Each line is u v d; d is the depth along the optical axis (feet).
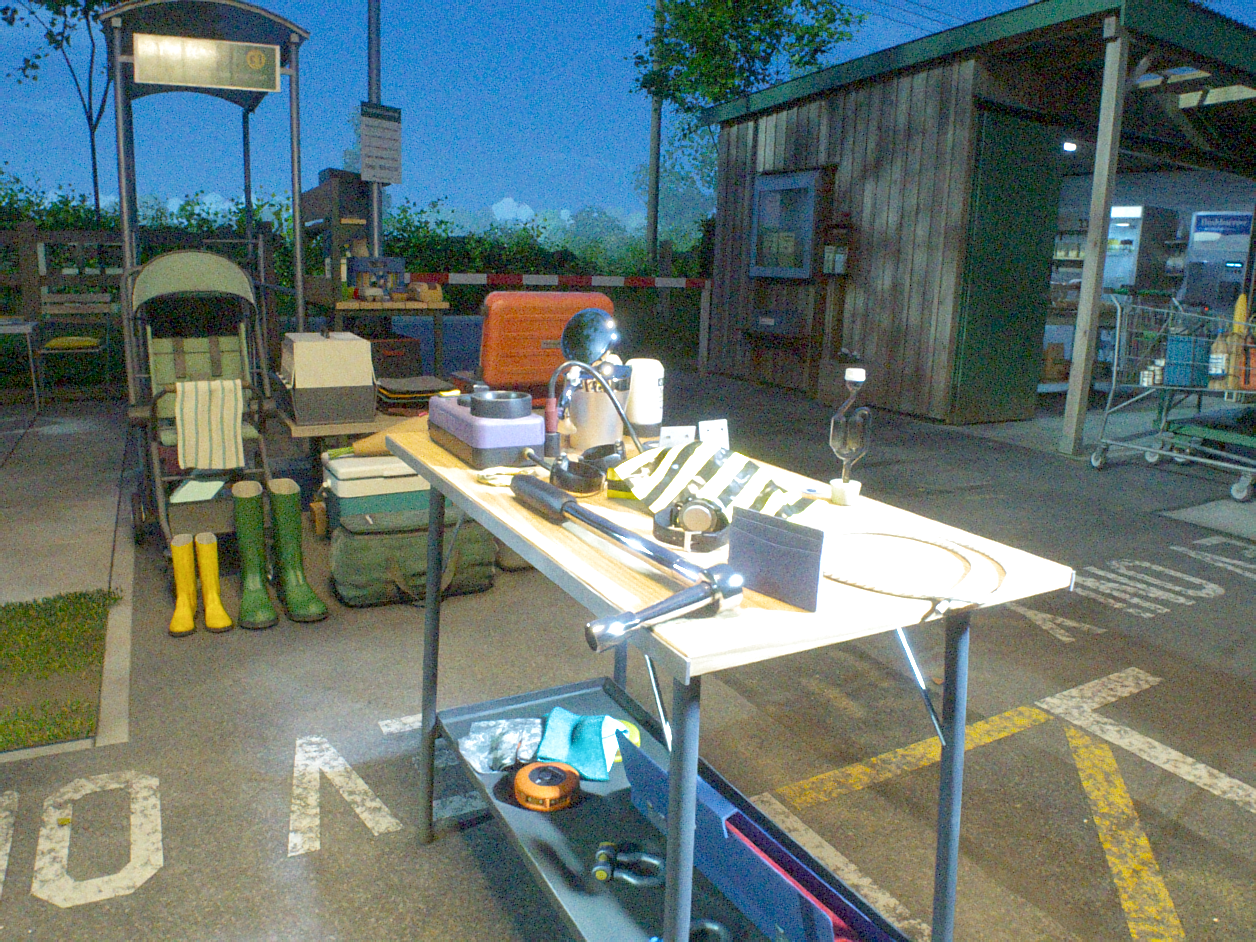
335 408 10.358
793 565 2.433
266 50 13.305
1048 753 6.404
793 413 21.666
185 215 48.640
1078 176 34.312
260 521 8.446
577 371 4.268
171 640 7.801
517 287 59.155
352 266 17.315
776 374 26.082
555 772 4.447
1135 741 6.572
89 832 5.074
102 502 12.083
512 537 3.097
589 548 2.900
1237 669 7.857
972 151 19.373
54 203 44.758
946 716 3.104
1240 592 9.917
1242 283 26.958
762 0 35.525
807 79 23.062
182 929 4.367
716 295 28.423
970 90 18.998
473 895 4.783
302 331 14.605
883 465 16.132
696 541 2.876
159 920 4.415
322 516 10.992
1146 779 6.054
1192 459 14.843
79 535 10.611
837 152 22.851
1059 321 24.657
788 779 6.032
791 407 22.607
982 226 19.556
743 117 26.289
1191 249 28.756
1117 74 15.982
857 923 3.494
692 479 3.251
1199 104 22.278
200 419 8.870
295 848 5.082
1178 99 22.708
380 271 17.180
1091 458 16.531
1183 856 5.190
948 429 20.212
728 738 6.554
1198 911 4.697
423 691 4.910
